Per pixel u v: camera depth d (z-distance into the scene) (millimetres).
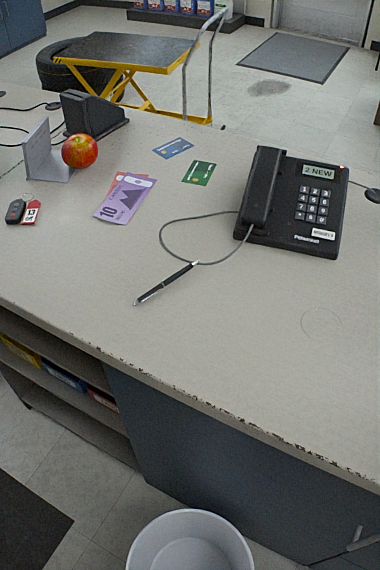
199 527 1136
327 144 2678
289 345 628
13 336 998
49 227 810
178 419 707
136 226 803
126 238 783
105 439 1384
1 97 1208
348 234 776
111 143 997
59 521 1299
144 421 815
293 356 615
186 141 989
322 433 538
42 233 800
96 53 2206
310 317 659
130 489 1375
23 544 1245
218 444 698
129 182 887
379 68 3541
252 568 906
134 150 973
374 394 570
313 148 2646
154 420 778
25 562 1209
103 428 1410
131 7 4798
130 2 4753
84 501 1350
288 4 4059
